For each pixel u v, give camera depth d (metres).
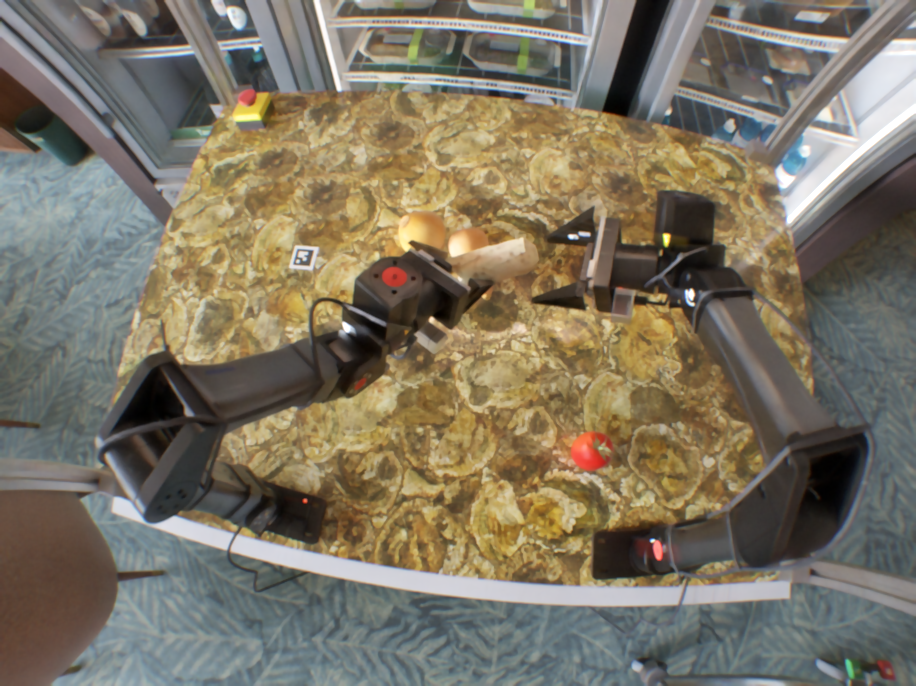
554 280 0.815
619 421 0.740
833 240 1.251
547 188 0.874
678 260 0.478
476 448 0.730
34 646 0.909
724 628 1.374
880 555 1.426
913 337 1.711
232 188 0.886
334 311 0.800
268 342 0.784
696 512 0.691
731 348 0.393
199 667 1.339
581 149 0.906
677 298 0.508
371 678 1.353
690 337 0.782
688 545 0.485
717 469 0.712
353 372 0.523
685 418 0.739
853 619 1.360
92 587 1.077
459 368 0.768
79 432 1.602
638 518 0.692
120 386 0.760
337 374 0.494
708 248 0.479
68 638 1.003
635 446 0.727
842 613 1.367
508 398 0.753
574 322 0.791
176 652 1.352
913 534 1.448
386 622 1.419
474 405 0.750
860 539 1.447
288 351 0.467
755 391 0.357
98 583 1.107
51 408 1.632
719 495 0.698
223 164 0.908
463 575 0.671
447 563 0.677
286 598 1.437
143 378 0.330
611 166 0.893
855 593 0.525
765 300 0.413
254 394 0.395
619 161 0.898
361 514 0.699
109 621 1.377
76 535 1.115
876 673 1.310
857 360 1.679
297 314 0.799
